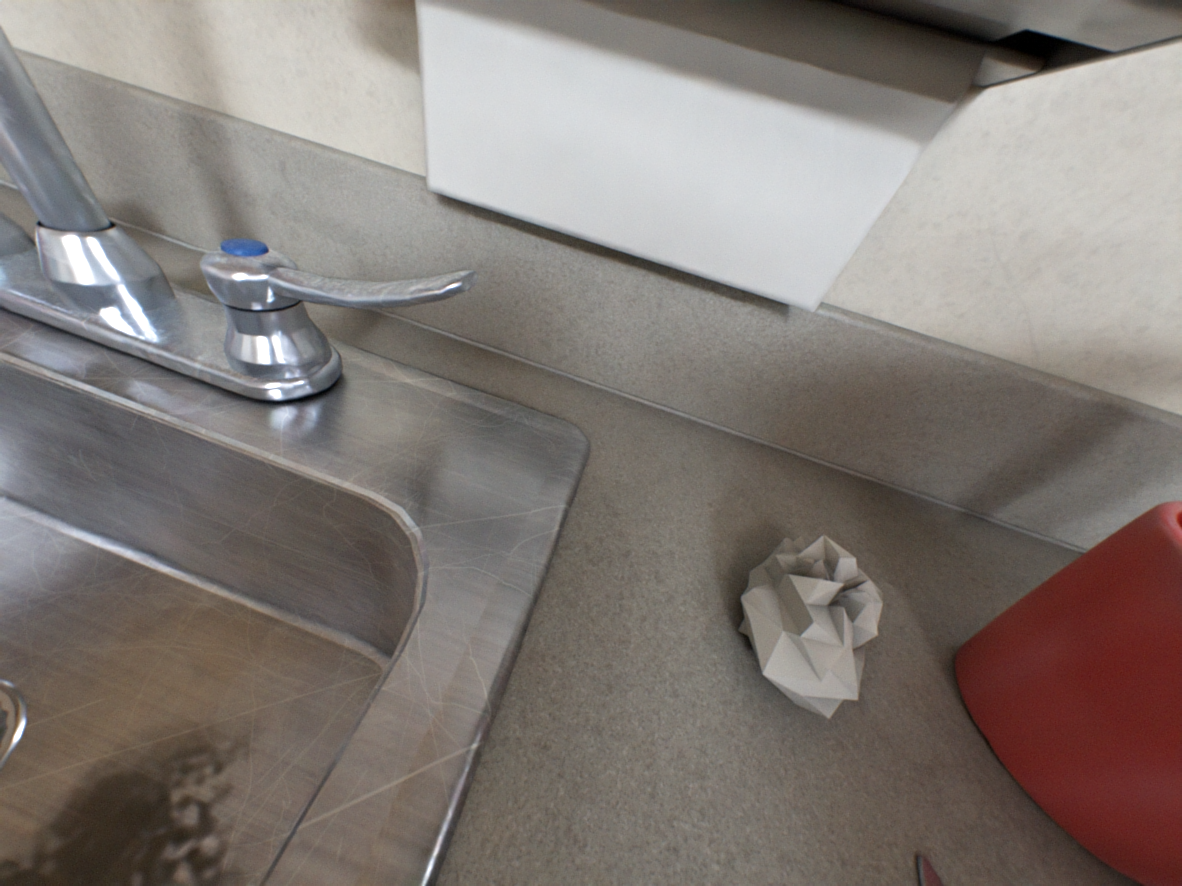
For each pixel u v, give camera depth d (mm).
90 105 249
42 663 218
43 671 216
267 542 211
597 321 248
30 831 175
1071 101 155
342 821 91
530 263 236
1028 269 191
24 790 184
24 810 179
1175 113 150
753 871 102
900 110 140
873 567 200
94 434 191
